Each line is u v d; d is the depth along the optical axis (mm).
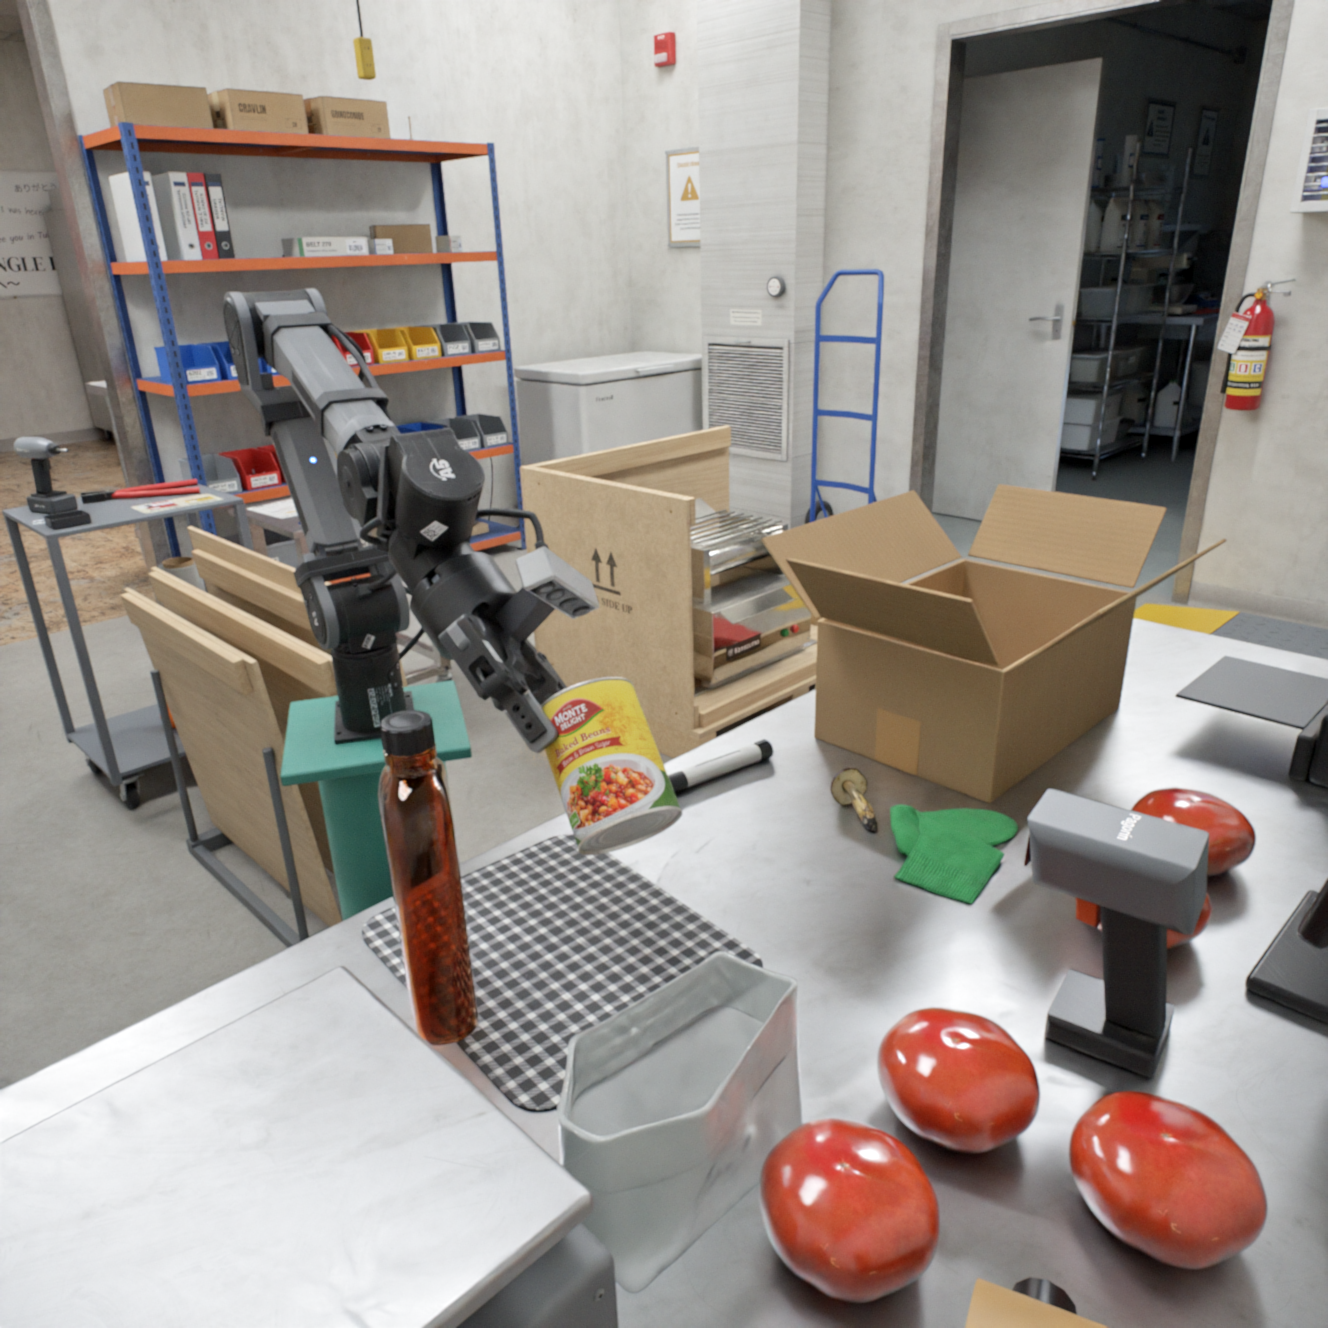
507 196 5045
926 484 4776
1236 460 3765
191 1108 473
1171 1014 639
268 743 1977
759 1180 516
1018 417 5007
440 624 741
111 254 3902
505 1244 403
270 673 2130
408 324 4844
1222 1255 481
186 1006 701
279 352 912
